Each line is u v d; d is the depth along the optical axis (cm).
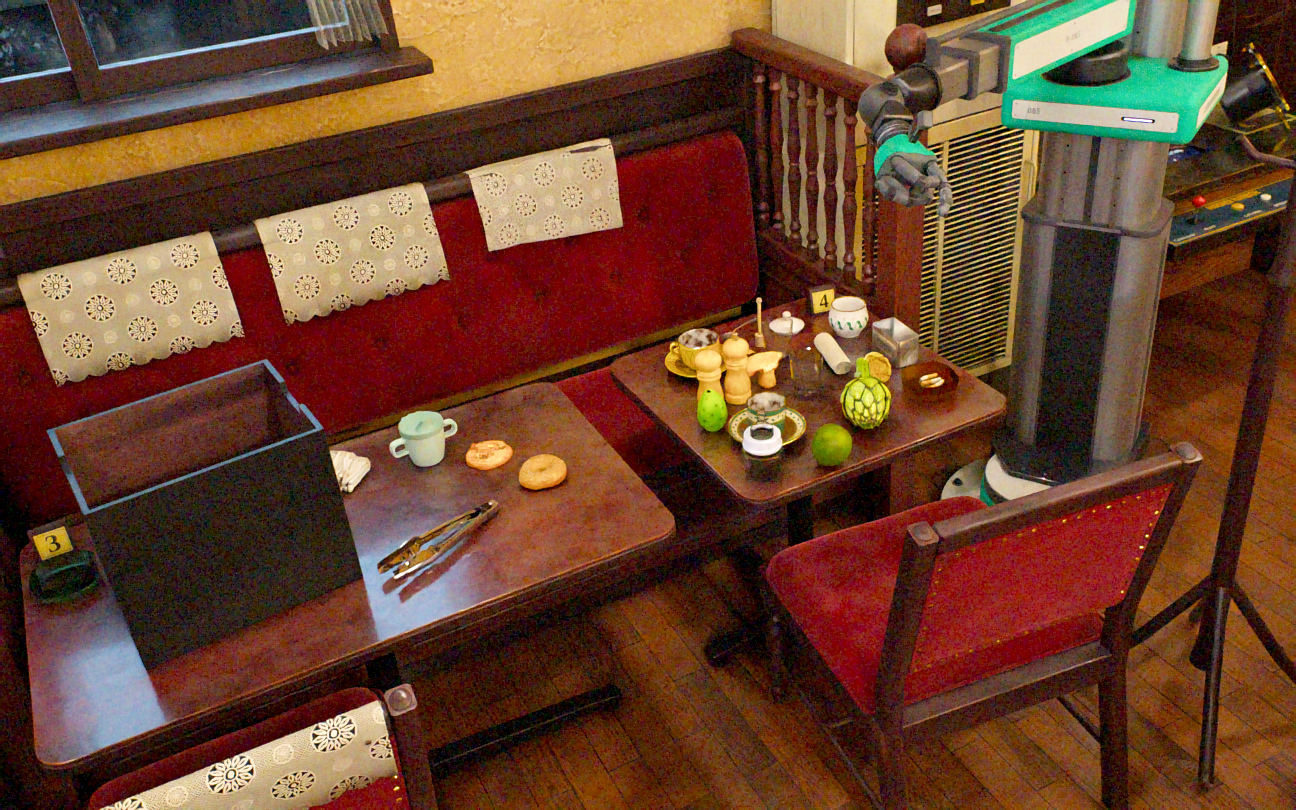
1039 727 245.9
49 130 229.7
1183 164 319.9
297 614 194.7
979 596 187.2
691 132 293.1
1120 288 269.9
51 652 192.5
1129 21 233.2
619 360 255.6
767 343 256.5
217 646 190.1
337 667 185.9
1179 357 359.8
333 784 155.9
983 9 285.4
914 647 191.1
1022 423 299.7
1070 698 251.8
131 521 175.7
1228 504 223.2
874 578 225.6
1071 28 220.9
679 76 292.9
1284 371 349.0
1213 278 333.9
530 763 248.4
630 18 283.0
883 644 192.8
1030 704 212.6
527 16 271.8
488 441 230.9
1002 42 209.6
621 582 286.1
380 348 275.5
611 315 297.1
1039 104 235.5
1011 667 212.4
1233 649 260.1
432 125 270.7
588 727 255.2
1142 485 182.7
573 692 264.0
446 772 244.0
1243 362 354.7
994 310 332.4
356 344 271.2
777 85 286.8
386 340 275.7
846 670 212.1
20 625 239.0
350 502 219.7
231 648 189.4
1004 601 191.0
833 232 284.5
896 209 252.7
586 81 282.8
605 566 201.2
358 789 159.2
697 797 237.7
